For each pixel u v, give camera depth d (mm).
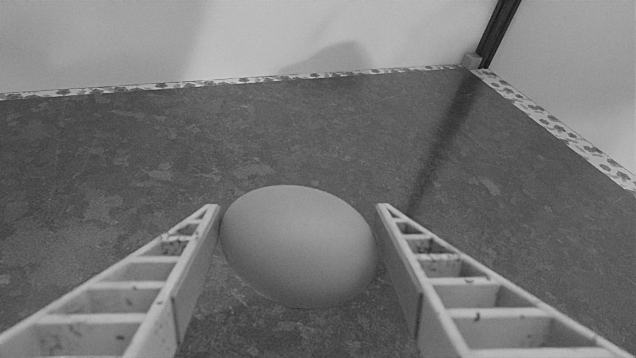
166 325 91
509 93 832
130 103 589
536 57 800
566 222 557
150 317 85
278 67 716
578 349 77
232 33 640
